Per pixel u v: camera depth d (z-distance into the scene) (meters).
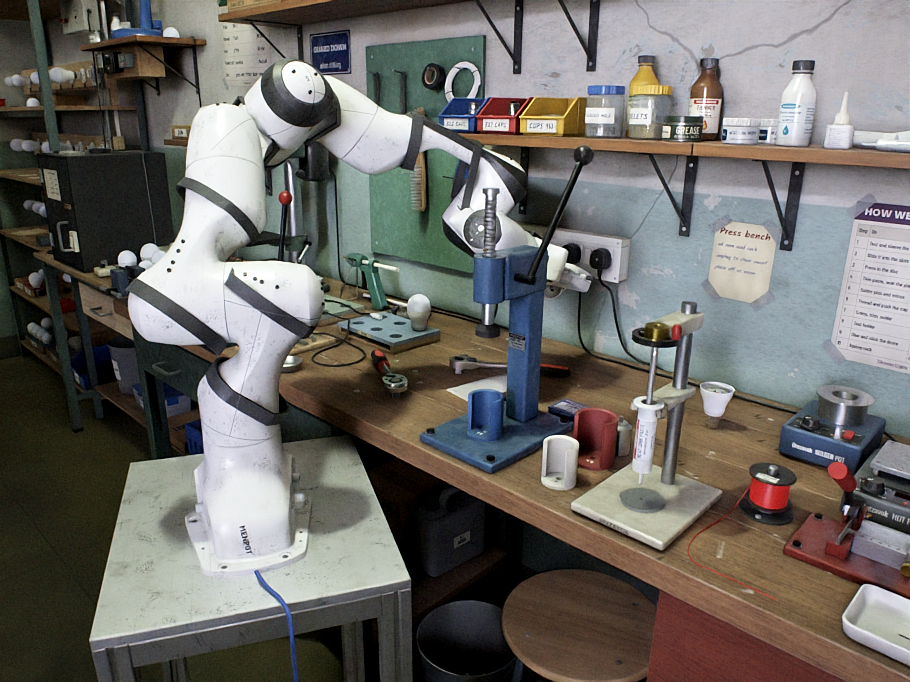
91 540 2.225
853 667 0.694
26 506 2.409
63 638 1.801
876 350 1.179
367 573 0.907
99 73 2.615
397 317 1.727
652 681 0.912
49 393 3.386
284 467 0.990
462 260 1.814
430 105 1.769
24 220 3.763
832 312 1.217
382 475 2.004
